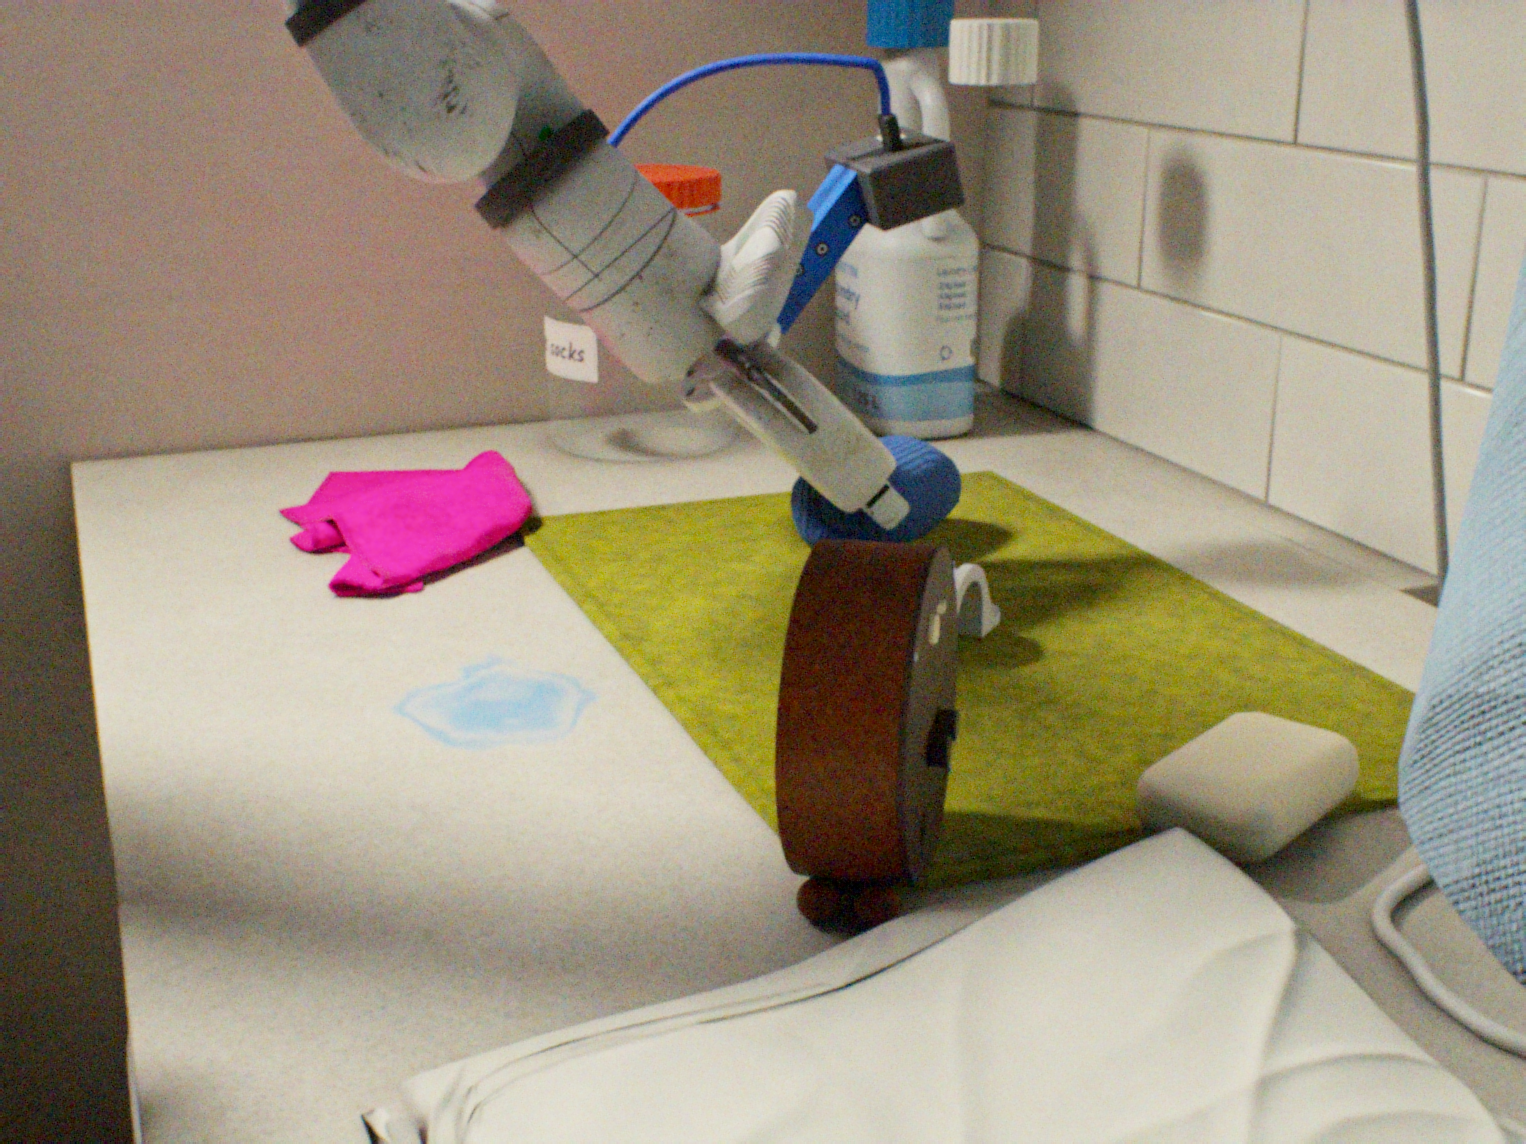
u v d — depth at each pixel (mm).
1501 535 105
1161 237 1171
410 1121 513
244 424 1245
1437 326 873
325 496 1121
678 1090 497
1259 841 641
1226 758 671
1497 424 109
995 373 1402
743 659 850
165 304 1205
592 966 599
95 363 1201
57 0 1133
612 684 833
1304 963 497
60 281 1179
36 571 1225
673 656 854
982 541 1021
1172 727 771
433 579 976
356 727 787
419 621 914
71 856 1288
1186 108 1130
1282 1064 449
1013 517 1065
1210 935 505
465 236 1261
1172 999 478
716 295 883
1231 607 915
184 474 1180
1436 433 891
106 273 1187
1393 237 969
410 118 813
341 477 1163
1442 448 895
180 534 1055
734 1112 487
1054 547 1010
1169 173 1155
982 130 1372
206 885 653
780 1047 517
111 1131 1357
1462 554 112
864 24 1317
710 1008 547
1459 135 915
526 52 875
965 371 1246
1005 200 1356
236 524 1074
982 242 1398
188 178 1188
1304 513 1066
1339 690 811
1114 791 712
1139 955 499
